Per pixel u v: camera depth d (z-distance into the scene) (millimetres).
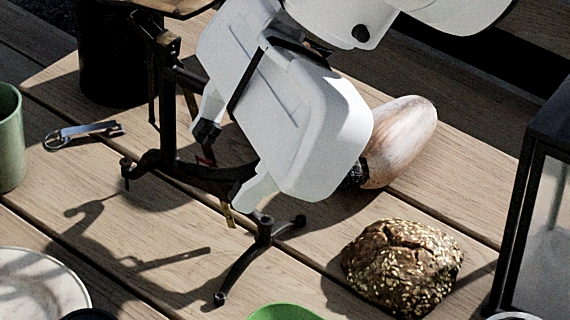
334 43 858
